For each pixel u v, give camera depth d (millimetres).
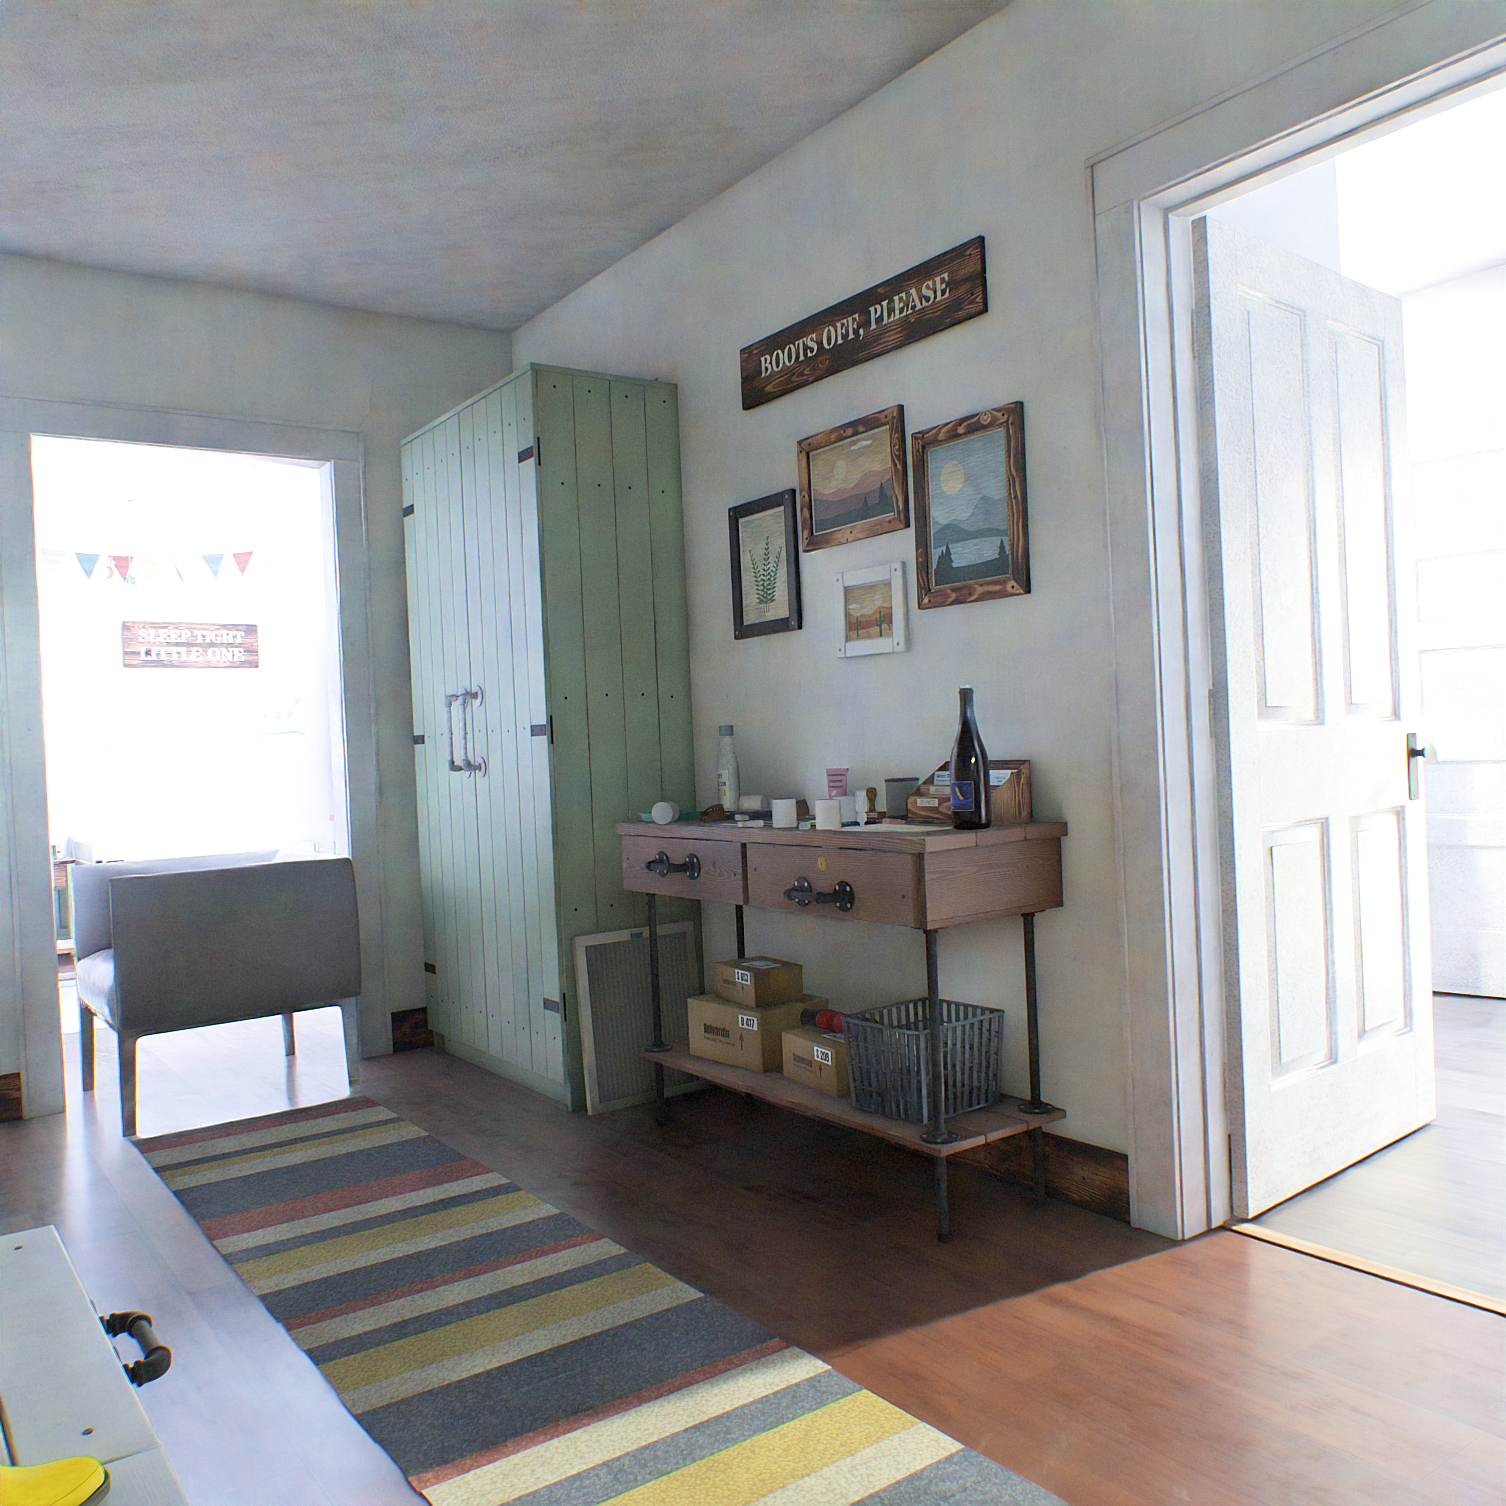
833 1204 2787
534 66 2899
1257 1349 2048
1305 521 2795
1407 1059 3042
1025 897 2646
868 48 2887
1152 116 2453
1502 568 4384
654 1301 2329
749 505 3543
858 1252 2519
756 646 3576
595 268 4145
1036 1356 2062
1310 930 2756
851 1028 2775
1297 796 2725
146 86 2896
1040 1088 2791
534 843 3662
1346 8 2133
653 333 3945
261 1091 3970
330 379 4350
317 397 4323
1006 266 2772
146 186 3398
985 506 2840
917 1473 1742
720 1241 2607
